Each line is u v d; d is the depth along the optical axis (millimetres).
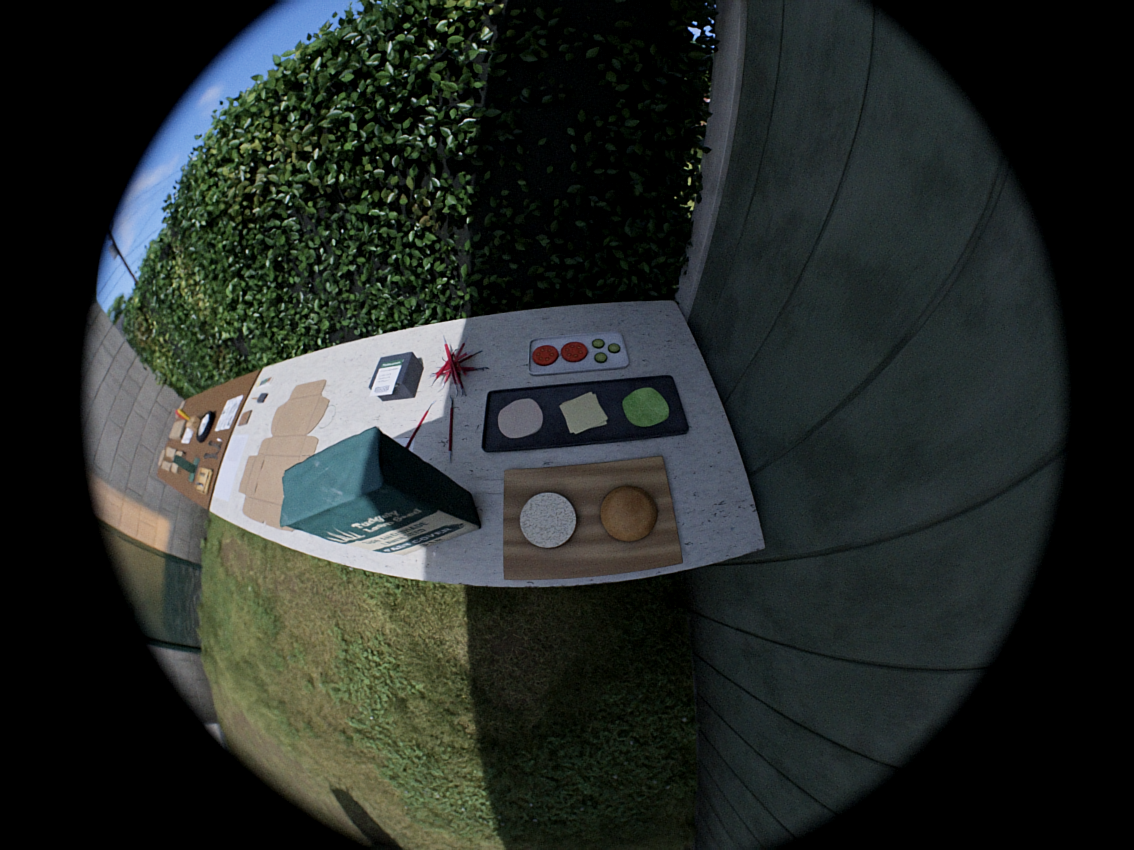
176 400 749
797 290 355
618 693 726
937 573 93
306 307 737
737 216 465
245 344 716
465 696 690
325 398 695
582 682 750
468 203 589
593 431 599
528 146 497
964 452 95
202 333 562
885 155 108
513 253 754
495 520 502
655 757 502
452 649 835
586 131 475
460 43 237
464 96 362
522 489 521
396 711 584
